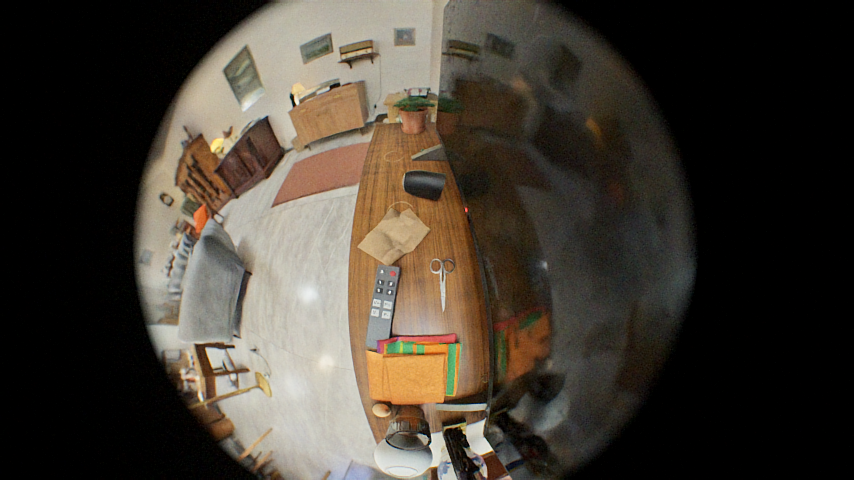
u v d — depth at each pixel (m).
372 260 0.342
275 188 1.224
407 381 0.216
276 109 0.783
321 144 1.543
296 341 0.633
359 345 0.262
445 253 0.350
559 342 0.067
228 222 1.079
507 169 0.151
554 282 0.093
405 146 0.532
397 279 0.307
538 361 0.084
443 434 0.127
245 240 0.932
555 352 0.066
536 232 0.119
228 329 0.328
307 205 1.070
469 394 0.205
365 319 0.288
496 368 0.164
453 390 0.206
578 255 0.065
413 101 0.440
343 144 1.467
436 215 0.393
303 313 0.725
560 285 0.084
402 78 1.044
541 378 0.066
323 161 1.328
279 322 0.667
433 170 0.467
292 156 1.518
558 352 0.062
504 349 0.158
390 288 0.299
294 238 0.942
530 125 0.084
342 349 0.657
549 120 0.057
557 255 0.091
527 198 0.126
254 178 1.198
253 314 0.637
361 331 0.276
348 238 0.942
